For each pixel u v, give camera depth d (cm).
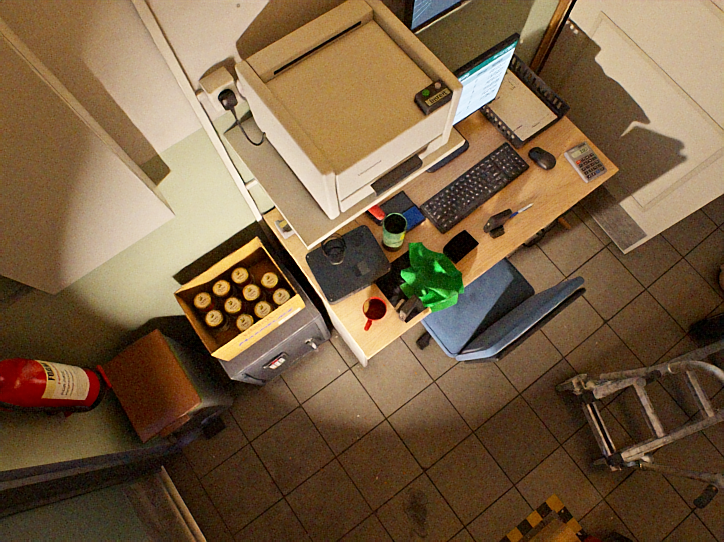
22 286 114.7
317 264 152.5
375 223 161.4
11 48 59.5
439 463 208.2
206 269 171.2
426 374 219.8
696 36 144.2
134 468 176.2
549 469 206.7
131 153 102.4
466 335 178.6
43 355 147.5
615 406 214.1
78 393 134.7
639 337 223.2
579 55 189.2
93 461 151.4
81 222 94.7
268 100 92.7
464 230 157.8
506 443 210.2
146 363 168.0
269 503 204.4
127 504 170.4
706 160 165.2
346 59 98.8
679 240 237.4
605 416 212.8
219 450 211.2
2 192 76.6
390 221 148.9
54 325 137.8
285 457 210.0
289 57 96.1
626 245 229.3
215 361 223.0
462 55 159.7
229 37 93.5
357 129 93.7
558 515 201.1
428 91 92.8
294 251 158.9
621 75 177.4
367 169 96.9
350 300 153.6
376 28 101.1
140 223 107.4
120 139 97.3
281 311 158.8
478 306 181.1
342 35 100.3
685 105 161.0
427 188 165.0
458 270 155.3
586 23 177.9
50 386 122.1
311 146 89.5
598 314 227.1
